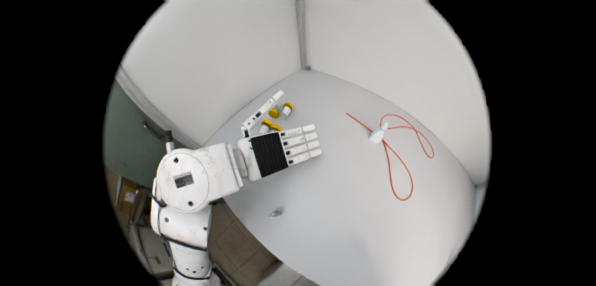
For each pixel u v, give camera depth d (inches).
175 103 8.97
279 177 12.58
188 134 12.74
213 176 4.24
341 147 13.75
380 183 10.89
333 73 22.34
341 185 11.48
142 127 7.39
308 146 9.75
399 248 6.38
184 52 6.36
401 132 13.98
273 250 8.54
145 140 8.52
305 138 9.80
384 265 5.80
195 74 9.40
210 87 12.35
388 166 11.73
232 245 30.39
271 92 21.02
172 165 3.10
